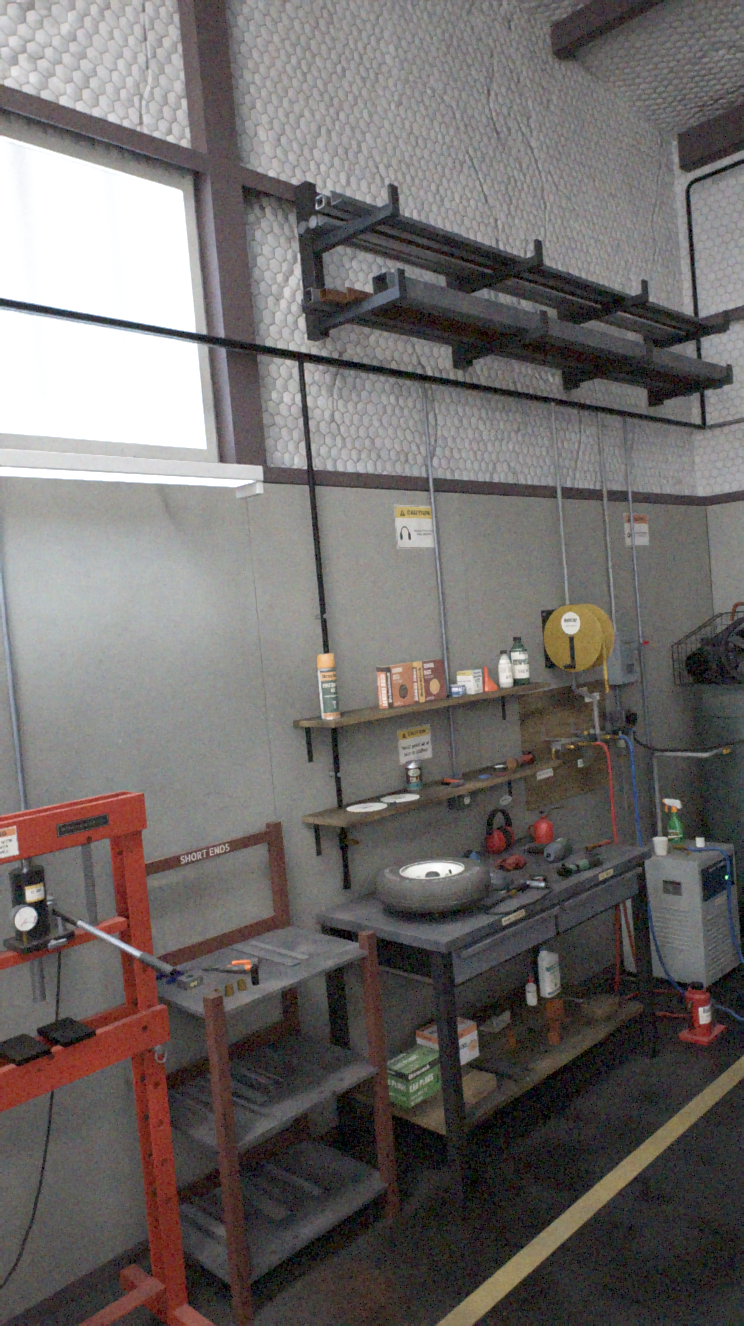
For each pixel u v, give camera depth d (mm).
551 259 4927
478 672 4015
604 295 4452
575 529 4845
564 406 4765
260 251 3575
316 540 3543
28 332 2923
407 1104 3348
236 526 3346
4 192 2883
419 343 4188
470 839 4190
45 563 2845
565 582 4673
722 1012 4409
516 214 4724
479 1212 3092
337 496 3691
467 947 3177
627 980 4877
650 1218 2987
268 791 3410
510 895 3463
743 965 4940
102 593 2974
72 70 3055
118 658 3006
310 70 3781
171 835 3123
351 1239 3012
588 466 5114
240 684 3337
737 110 5483
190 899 3167
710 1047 4079
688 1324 2539
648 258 5639
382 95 4070
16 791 2762
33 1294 2753
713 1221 2947
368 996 3066
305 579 3563
